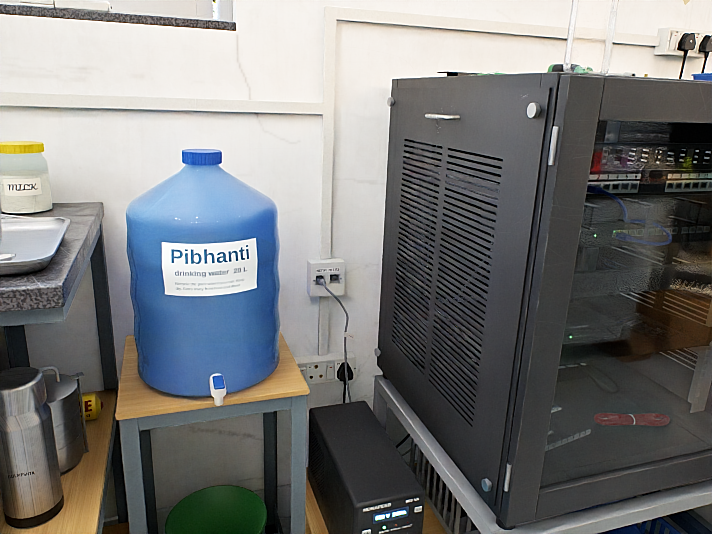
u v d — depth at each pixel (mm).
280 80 1215
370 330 1472
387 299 1337
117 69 1109
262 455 1476
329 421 1271
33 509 851
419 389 1191
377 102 1299
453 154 991
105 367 1246
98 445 1064
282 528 1504
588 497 950
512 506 896
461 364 1009
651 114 760
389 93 1302
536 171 772
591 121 732
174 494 1426
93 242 1028
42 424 834
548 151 753
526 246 804
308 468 1366
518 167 811
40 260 690
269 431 1424
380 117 1312
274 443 1434
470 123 930
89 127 1123
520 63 1388
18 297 654
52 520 877
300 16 1191
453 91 977
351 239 1378
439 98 1028
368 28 1244
